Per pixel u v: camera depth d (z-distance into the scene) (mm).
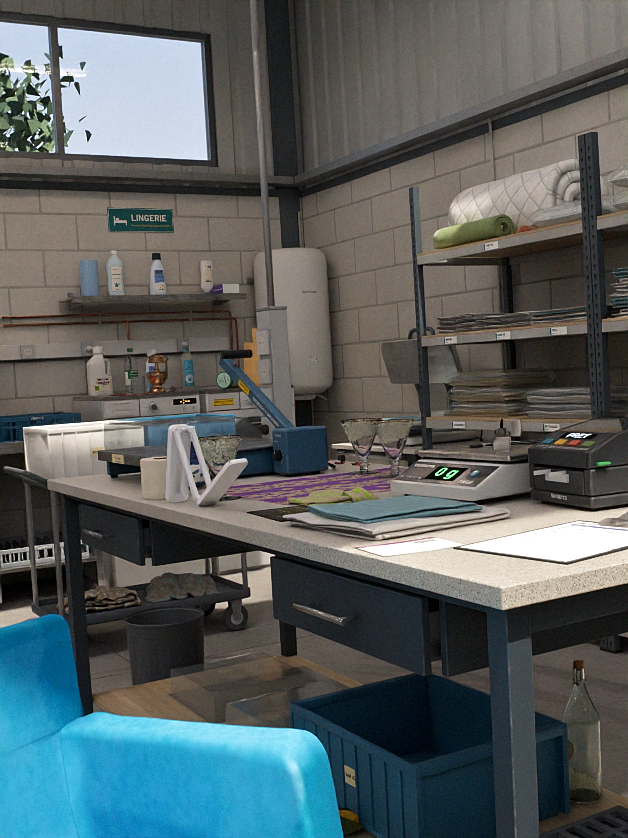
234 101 7058
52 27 6428
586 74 4686
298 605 1828
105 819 1606
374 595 1687
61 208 6406
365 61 6514
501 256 5286
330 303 7015
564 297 5074
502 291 5474
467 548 1634
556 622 1450
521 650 1413
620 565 1463
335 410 7061
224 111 6998
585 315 4185
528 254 5222
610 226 3960
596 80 4873
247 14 7072
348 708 2524
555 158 5055
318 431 2948
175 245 6786
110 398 5873
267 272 3571
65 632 1656
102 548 2921
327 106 6963
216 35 6960
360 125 6626
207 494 2337
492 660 1432
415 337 6192
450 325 5072
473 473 2169
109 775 1589
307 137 7211
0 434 5715
